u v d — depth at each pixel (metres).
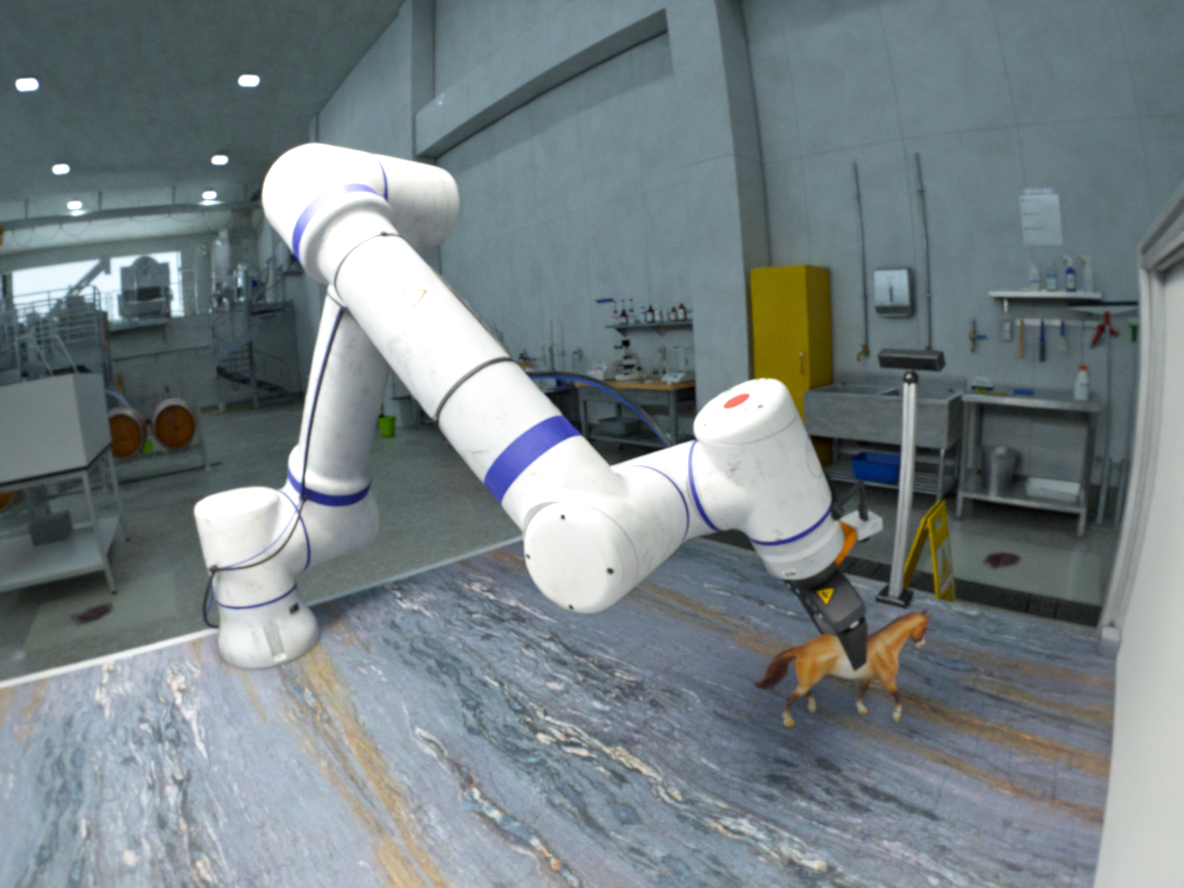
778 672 0.663
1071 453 3.091
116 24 6.026
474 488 5.142
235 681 0.778
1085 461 2.966
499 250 7.781
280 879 0.415
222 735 0.638
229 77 9.285
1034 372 3.234
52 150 9.340
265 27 7.831
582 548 0.443
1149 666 0.393
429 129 8.068
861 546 3.161
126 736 0.591
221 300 17.721
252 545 0.822
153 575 3.138
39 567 2.577
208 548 0.803
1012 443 3.436
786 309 4.250
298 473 0.901
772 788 0.547
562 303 6.955
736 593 1.054
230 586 0.811
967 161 3.276
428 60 8.352
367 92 9.863
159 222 17.271
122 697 0.682
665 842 0.489
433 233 0.783
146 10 6.023
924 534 2.054
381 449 7.378
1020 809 0.414
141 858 0.392
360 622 1.007
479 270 8.244
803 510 0.516
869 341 4.208
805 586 0.577
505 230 7.601
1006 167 3.066
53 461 2.494
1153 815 0.233
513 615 1.030
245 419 12.649
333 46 9.213
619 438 5.808
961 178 3.347
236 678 0.787
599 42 5.220
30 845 0.351
